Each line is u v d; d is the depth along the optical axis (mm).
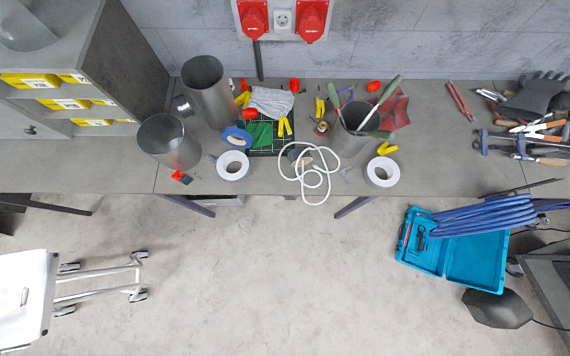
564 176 908
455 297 1633
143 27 824
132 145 942
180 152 789
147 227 1777
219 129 956
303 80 1050
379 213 1822
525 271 1511
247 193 880
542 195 883
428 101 1018
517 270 1577
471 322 1585
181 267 1687
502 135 924
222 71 799
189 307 1605
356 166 917
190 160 867
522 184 897
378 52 919
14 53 609
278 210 1825
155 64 930
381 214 1819
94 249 1724
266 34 711
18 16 652
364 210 1829
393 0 727
